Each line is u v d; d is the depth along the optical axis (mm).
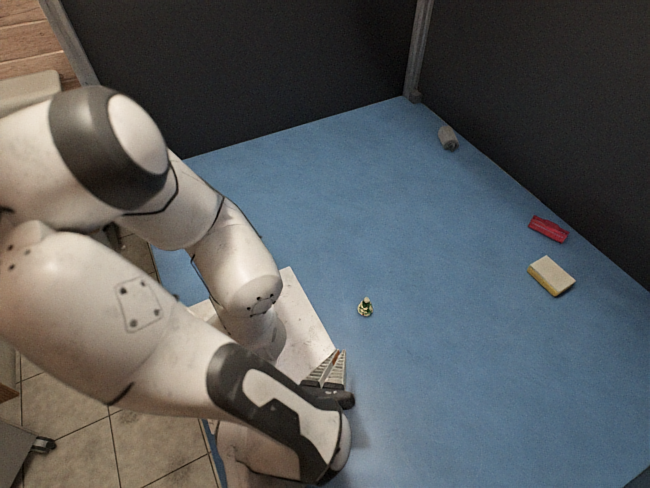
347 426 487
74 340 284
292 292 983
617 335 927
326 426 454
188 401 347
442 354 895
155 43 1042
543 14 992
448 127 1361
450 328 937
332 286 1010
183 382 343
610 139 955
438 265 1054
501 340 918
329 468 446
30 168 279
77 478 1373
